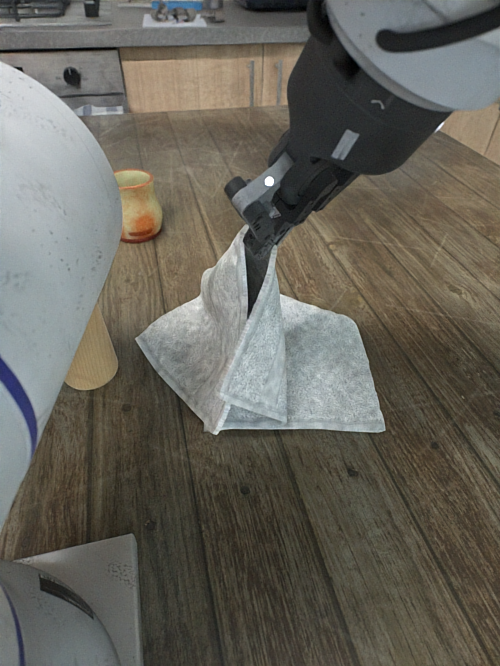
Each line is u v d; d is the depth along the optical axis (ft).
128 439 1.280
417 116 0.606
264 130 3.337
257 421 1.274
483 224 2.289
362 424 1.301
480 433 1.317
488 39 0.469
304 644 0.917
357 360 1.483
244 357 1.084
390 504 1.147
